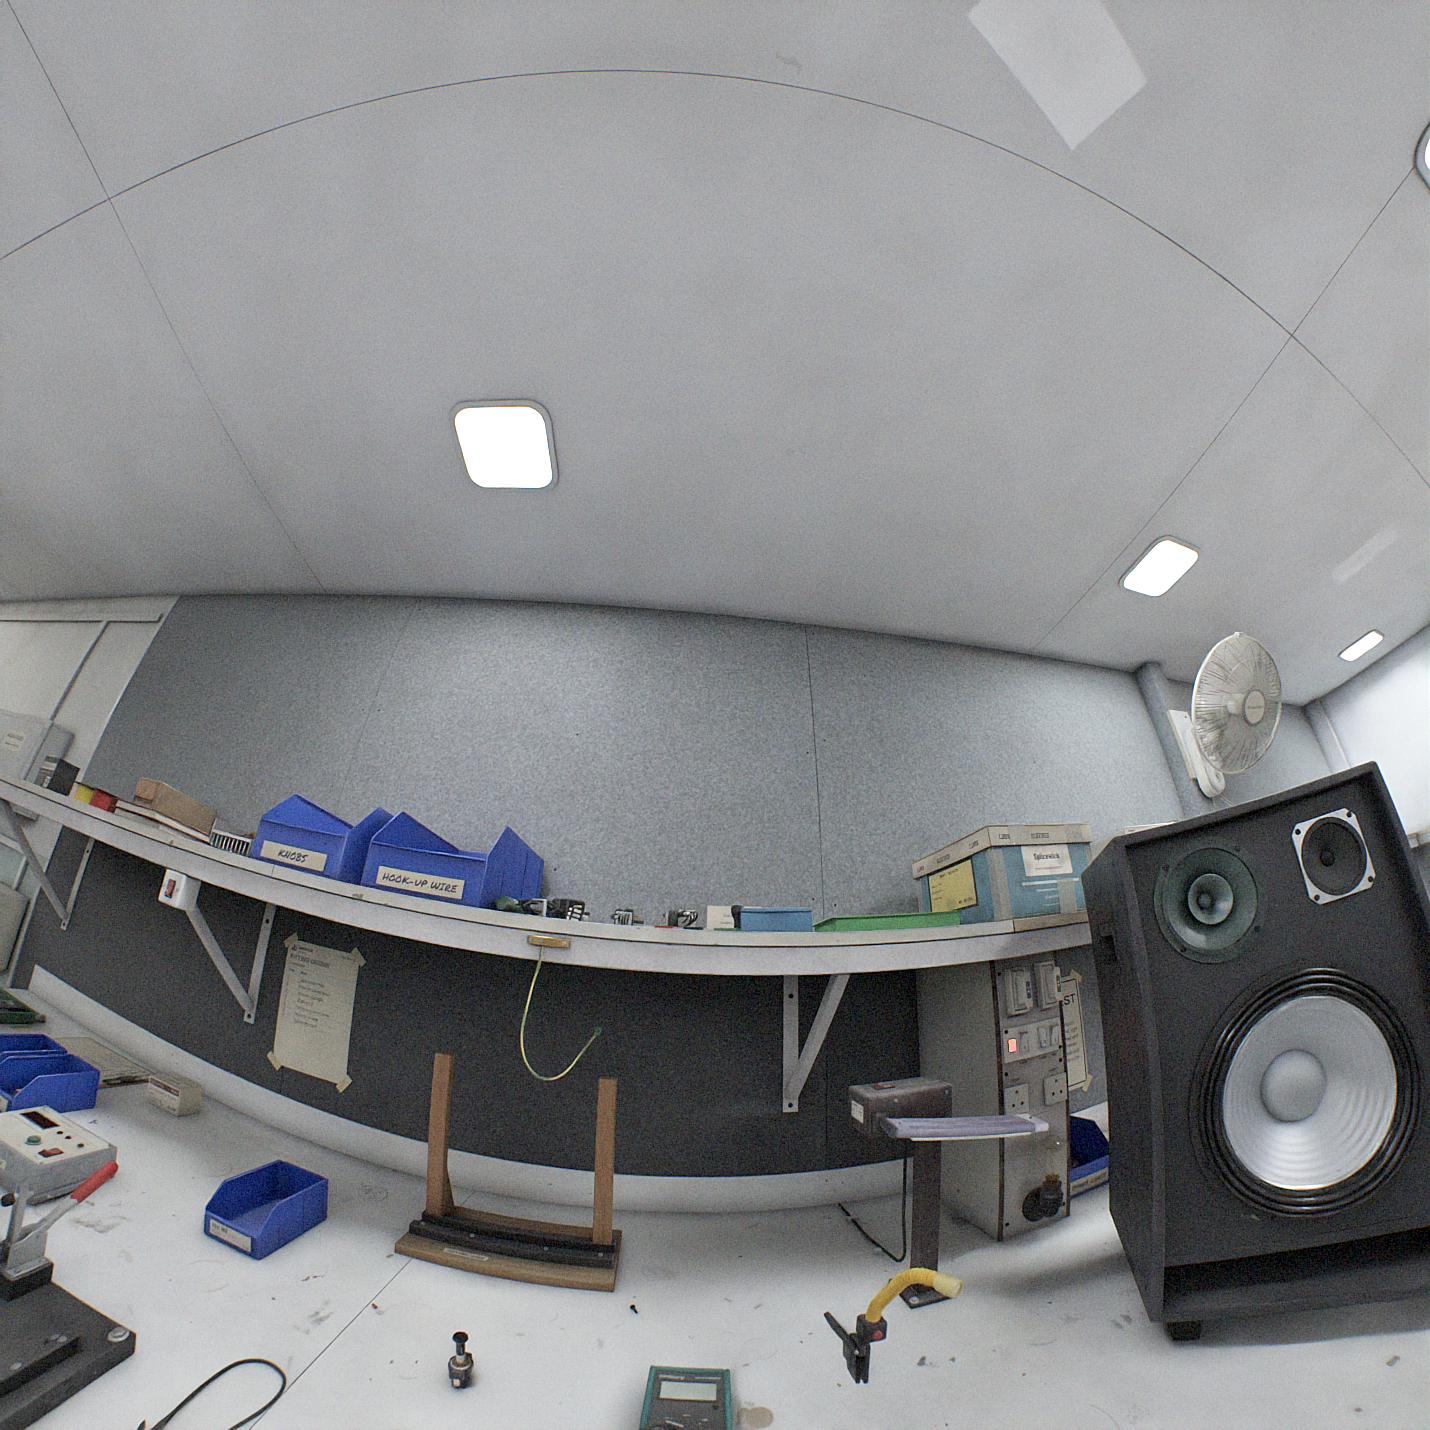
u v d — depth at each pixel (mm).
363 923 582
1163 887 439
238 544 1083
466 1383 204
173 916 763
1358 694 1402
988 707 1383
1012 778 1268
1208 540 988
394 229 511
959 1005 790
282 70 240
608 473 1011
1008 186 455
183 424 711
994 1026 675
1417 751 1058
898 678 1393
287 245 475
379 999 810
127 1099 409
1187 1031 352
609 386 830
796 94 388
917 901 1069
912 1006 943
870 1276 449
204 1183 337
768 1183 727
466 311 669
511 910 678
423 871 645
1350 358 446
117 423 637
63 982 562
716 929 684
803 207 541
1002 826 800
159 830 559
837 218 552
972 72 320
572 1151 725
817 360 777
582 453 963
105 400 575
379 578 1271
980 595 1299
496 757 1129
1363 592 977
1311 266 356
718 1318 372
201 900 805
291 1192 403
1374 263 288
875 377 796
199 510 944
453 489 1023
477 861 667
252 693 1107
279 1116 617
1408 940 223
